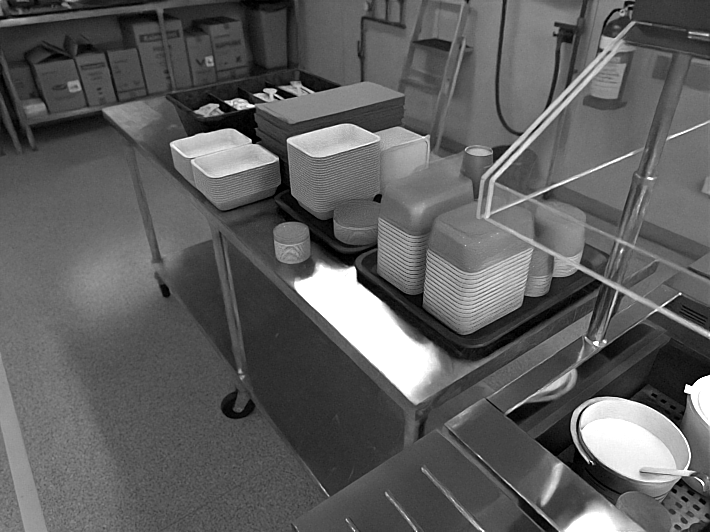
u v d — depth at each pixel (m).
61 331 2.387
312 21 4.826
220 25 4.576
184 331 2.375
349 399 1.755
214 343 1.984
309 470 1.543
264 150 1.447
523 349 0.991
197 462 1.826
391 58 4.137
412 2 3.763
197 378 2.143
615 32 2.536
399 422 1.676
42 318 2.462
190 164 1.423
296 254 1.173
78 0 4.129
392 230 1.046
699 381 1.054
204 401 2.045
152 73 4.380
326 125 1.435
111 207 3.333
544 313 1.033
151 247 2.381
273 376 1.844
